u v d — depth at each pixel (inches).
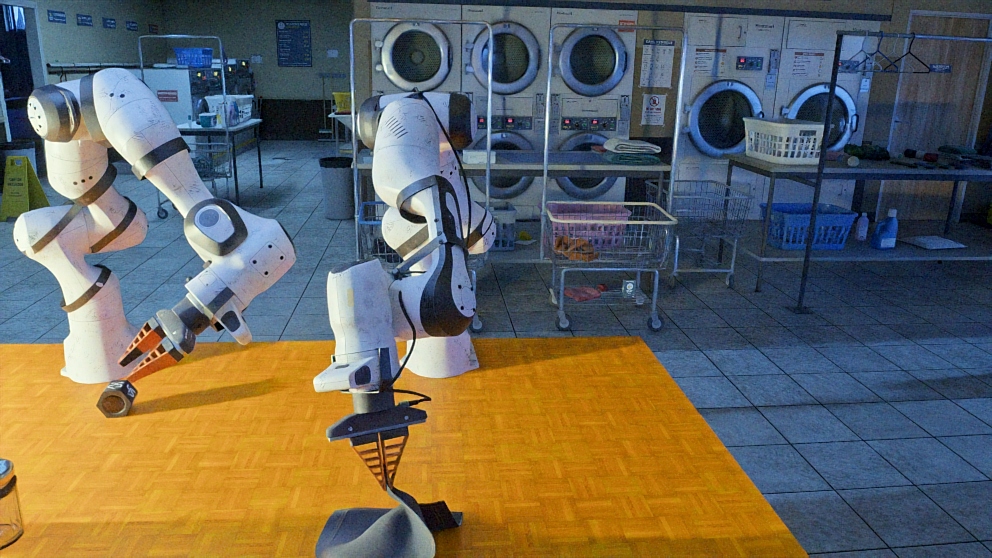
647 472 48.22
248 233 43.71
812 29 253.25
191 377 61.01
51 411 54.37
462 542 40.70
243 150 444.31
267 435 51.86
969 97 270.30
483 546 40.39
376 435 38.18
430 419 54.85
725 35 250.80
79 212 56.44
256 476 46.66
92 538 39.99
